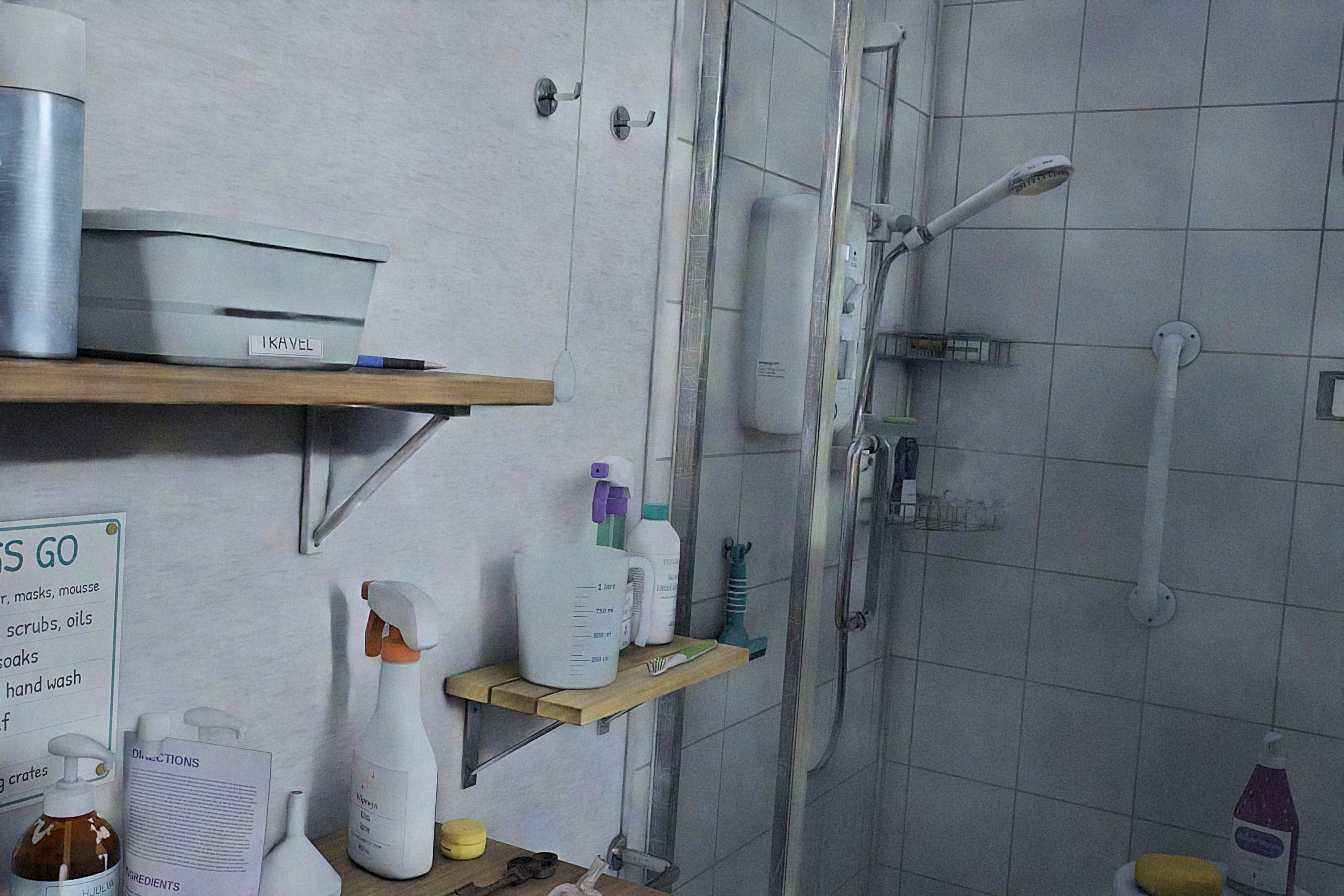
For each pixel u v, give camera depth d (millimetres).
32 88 736
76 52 754
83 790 866
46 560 936
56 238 751
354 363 958
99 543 972
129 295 824
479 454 1359
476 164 1312
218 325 834
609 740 1641
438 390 982
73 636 961
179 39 996
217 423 1060
